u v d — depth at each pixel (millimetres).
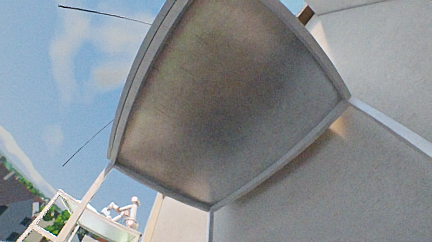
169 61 519
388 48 487
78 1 4773
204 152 746
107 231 1602
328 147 683
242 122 650
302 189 693
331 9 1151
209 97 594
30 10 2919
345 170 528
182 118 646
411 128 308
